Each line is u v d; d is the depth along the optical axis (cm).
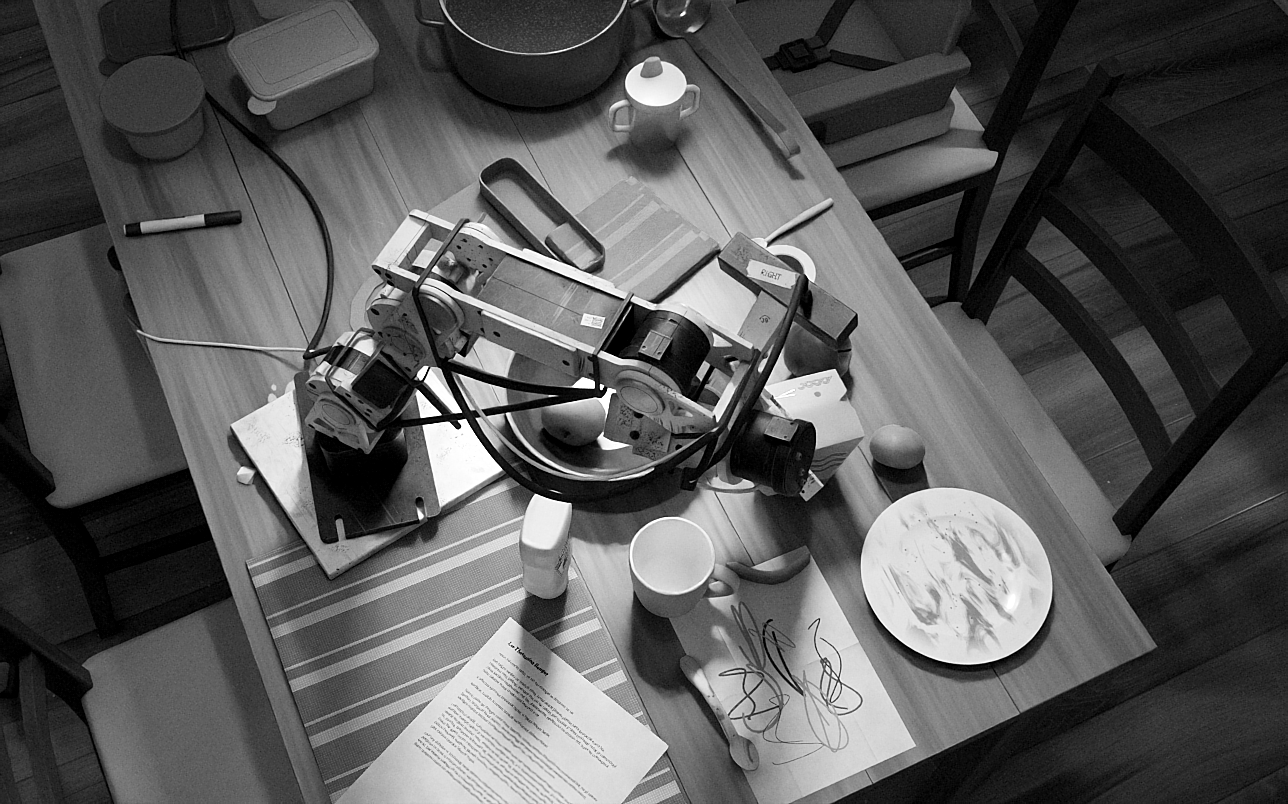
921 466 160.4
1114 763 219.3
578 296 115.1
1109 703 224.2
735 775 142.2
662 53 191.5
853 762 143.0
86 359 197.2
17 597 229.6
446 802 140.0
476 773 141.5
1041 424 195.7
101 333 199.4
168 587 231.1
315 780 141.1
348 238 174.9
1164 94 290.0
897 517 155.8
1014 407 196.5
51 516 192.9
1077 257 268.5
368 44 180.6
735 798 141.0
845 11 221.7
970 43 296.0
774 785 141.7
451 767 141.7
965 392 165.4
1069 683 147.7
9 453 178.0
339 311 169.4
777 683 147.1
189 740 170.3
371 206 177.5
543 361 115.5
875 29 220.5
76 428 191.8
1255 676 226.9
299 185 178.1
